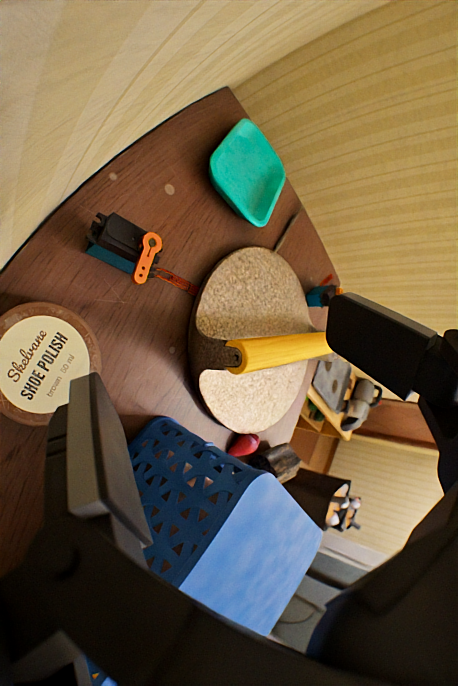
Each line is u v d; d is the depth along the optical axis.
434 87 0.264
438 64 0.230
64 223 0.159
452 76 0.234
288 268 0.341
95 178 0.171
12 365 0.124
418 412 1.398
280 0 0.061
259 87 0.398
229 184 0.267
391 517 1.841
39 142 0.053
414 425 1.592
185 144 0.226
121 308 0.197
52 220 0.153
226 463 0.161
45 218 0.150
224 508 0.132
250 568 0.146
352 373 1.259
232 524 0.130
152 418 0.221
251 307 0.290
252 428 0.303
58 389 0.144
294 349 0.239
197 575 0.112
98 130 0.088
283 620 1.106
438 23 0.181
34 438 0.151
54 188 0.110
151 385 0.220
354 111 0.370
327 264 0.455
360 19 0.226
